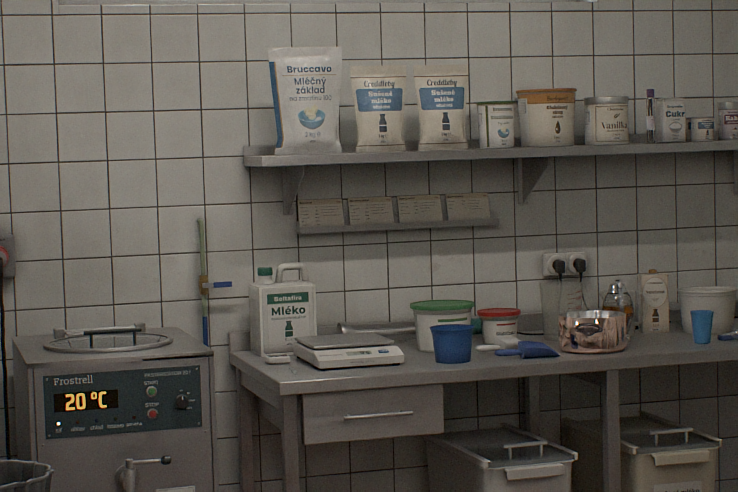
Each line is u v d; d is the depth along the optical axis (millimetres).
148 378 4186
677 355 4642
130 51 4830
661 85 5346
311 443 4364
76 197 4809
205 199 4923
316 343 4599
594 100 5080
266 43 4950
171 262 4904
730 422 5496
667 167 5371
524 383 5266
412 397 4441
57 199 4793
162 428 4205
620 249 5338
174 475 4224
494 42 5166
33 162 4768
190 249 4919
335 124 4813
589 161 5287
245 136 4948
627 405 5379
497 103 4932
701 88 5390
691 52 5371
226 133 4930
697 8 5368
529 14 5195
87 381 4140
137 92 4844
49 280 4800
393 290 5116
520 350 4608
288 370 4512
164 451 4212
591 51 5266
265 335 4799
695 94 5385
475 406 5221
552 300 5278
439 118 4904
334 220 5023
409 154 4832
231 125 4933
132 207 4861
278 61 4768
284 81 4765
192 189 4909
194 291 4930
